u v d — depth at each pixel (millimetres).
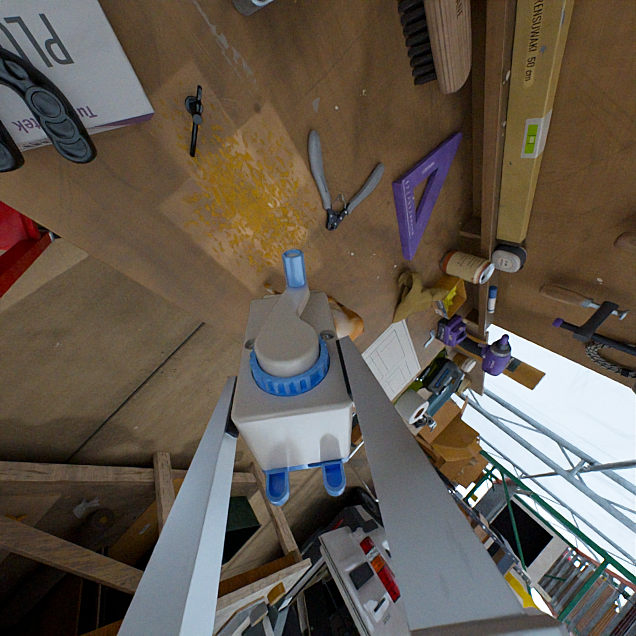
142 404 1349
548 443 2690
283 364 104
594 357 692
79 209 240
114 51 172
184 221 294
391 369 832
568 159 417
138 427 1405
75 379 1104
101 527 1228
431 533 60
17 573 1198
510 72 360
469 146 511
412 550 59
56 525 1190
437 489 65
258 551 3438
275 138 305
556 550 3121
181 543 80
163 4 209
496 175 454
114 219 258
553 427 2274
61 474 1131
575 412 1781
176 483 1517
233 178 301
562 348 787
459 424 2492
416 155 444
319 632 3315
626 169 376
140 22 207
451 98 426
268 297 177
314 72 294
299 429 114
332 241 432
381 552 3303
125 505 1376
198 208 295
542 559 3137
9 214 638
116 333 1107
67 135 170
